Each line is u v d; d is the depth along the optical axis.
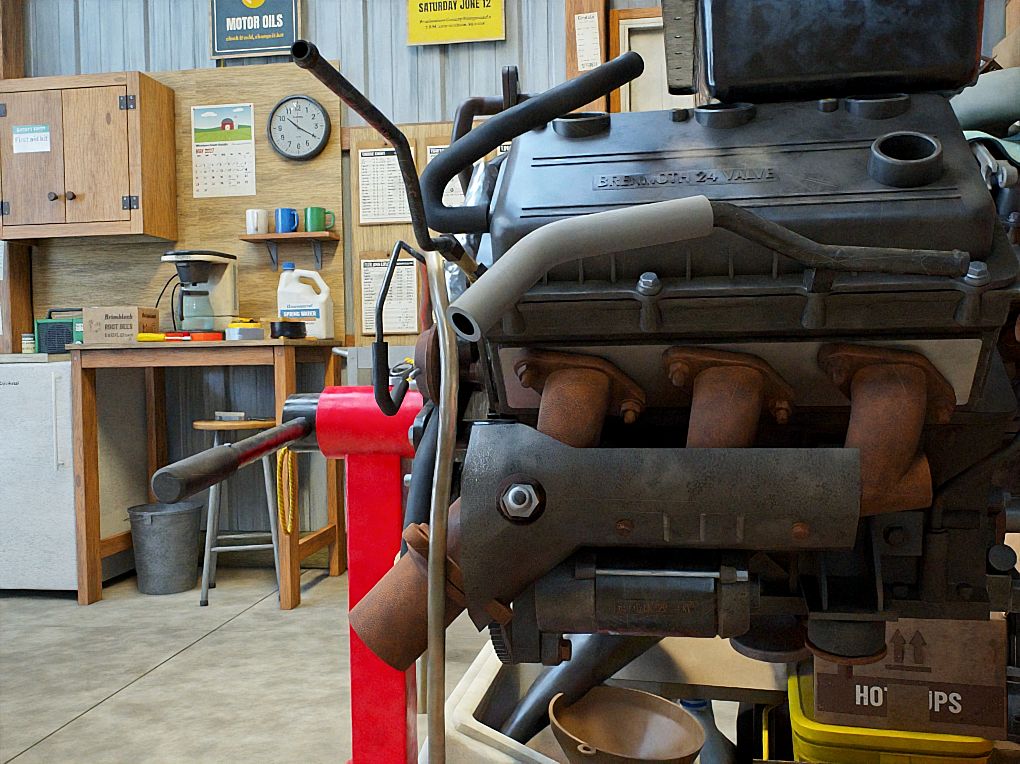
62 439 3.385
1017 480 1.455
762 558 0.830
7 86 3.679
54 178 3.661
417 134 3.716
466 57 3.734
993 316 0.633
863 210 0.616
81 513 3.341
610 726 1.281
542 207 0.664
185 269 3.543
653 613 0.717
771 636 0.925
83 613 3.242
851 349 0.668
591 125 0.730
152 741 2.147
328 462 3.712
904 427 0.641
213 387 3.930
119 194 3.623
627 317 0.673
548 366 0.708
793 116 0.712
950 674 1.179
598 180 0.682
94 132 3.631
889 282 0.624
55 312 3.970
